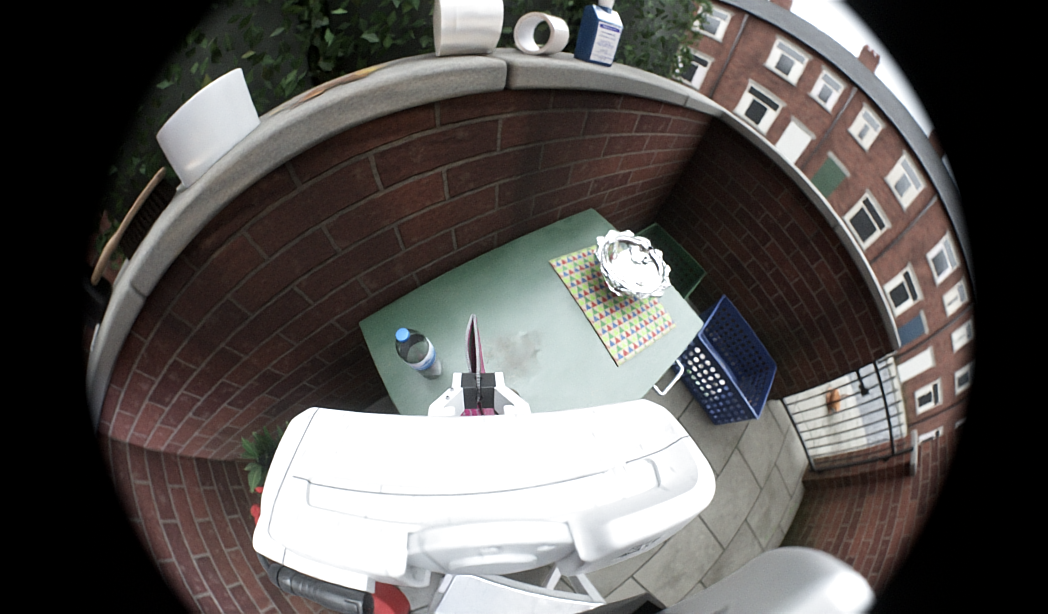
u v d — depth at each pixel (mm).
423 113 261
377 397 902
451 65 205
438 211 440
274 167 160
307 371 494
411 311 503
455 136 327
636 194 908
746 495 847
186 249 110
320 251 321
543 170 516
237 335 265
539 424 108
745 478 895
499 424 106
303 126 151
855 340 478
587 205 763
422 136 293
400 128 260
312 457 68
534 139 423
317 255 321
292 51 142
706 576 630
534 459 90
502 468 85
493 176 450
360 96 172
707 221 1026
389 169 304
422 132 287
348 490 64
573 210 739
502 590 340
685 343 550
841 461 599
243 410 366
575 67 286
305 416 85
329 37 166
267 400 429
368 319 482
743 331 1017
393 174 315
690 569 666
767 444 989
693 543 740
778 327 895
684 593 593
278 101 213
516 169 469
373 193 318
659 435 102
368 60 307
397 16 238
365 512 58
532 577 667
